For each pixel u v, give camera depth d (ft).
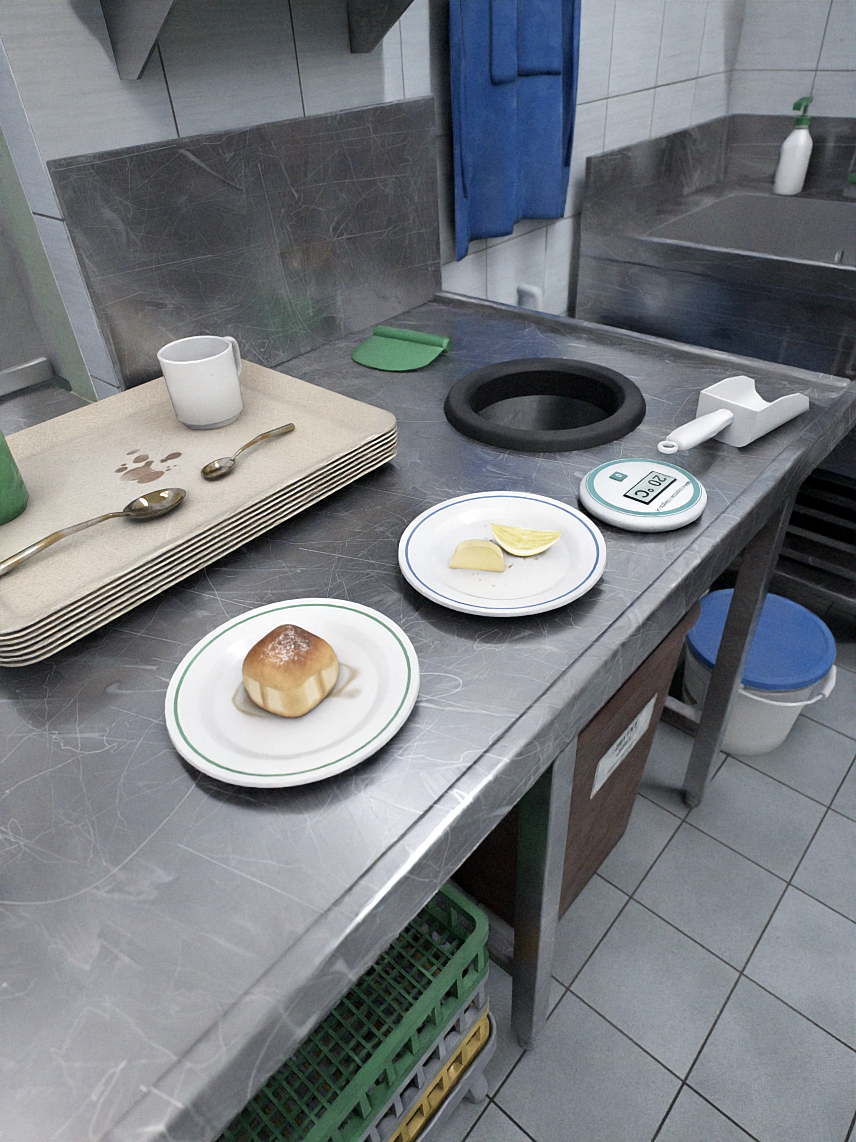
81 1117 1.157
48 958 1.357
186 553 2.141
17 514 2.344
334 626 1.987
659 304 5.052
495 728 1.732
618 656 1.877
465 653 1.935
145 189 2.791
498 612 1.963
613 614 2.027
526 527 2.338
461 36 3.616
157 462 2.592
